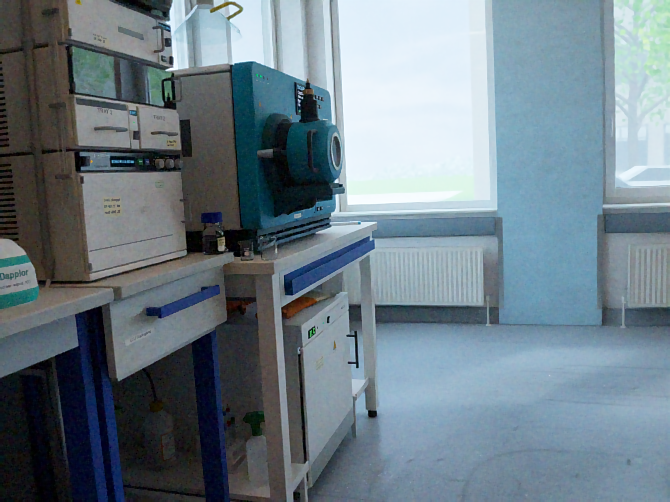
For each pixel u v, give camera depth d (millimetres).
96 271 1175
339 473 2227
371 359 2693
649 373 3090
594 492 1988
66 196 1127
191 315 1405
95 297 1037
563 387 2971
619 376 3075
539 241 4119
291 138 1641
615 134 4119
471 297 4215
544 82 3978
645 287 3890
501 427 2551
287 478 1668
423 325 4339
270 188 1683
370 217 4470
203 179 1654
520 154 4081
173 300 1332
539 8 3926
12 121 1146
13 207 1171
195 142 1646
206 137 1635
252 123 1588
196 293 1354
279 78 1757
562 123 3980
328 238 2072
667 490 1964
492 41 4256
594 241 4019
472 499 1997
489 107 4327
